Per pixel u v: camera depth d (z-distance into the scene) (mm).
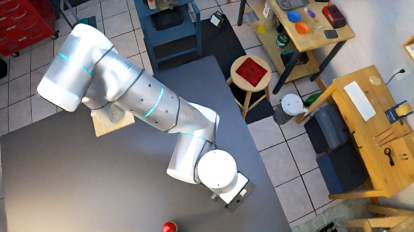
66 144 1129
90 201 1035
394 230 1044
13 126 2021
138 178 1078
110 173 1083
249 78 1652
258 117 2050
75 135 1146
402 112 1157
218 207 1035
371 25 1309
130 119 1160
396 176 1125
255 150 1123
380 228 1697
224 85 1238
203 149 654
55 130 1154
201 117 658
